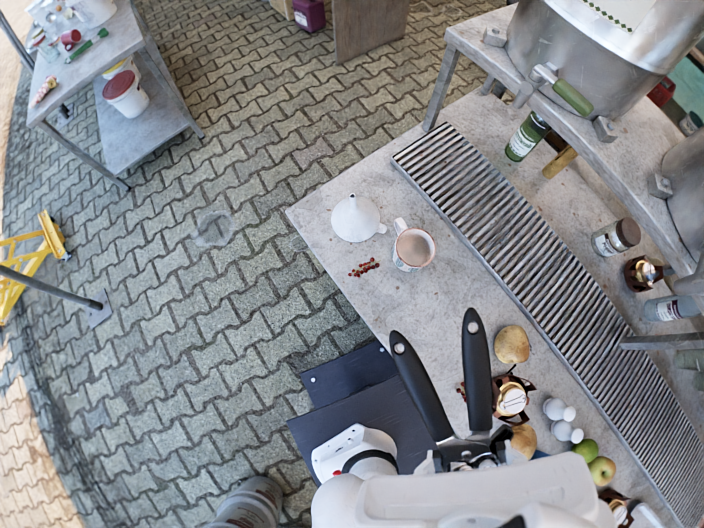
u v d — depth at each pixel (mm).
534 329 558
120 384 1135
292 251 1435
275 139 1706
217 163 1647
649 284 545
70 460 914
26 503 714
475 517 128
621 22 238
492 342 553
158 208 1535
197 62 2046
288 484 990
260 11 2318
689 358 481
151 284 1357
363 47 1952
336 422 638
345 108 1797
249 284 1369
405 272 619
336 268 624
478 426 224
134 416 1075
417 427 628
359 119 1757
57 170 1676
